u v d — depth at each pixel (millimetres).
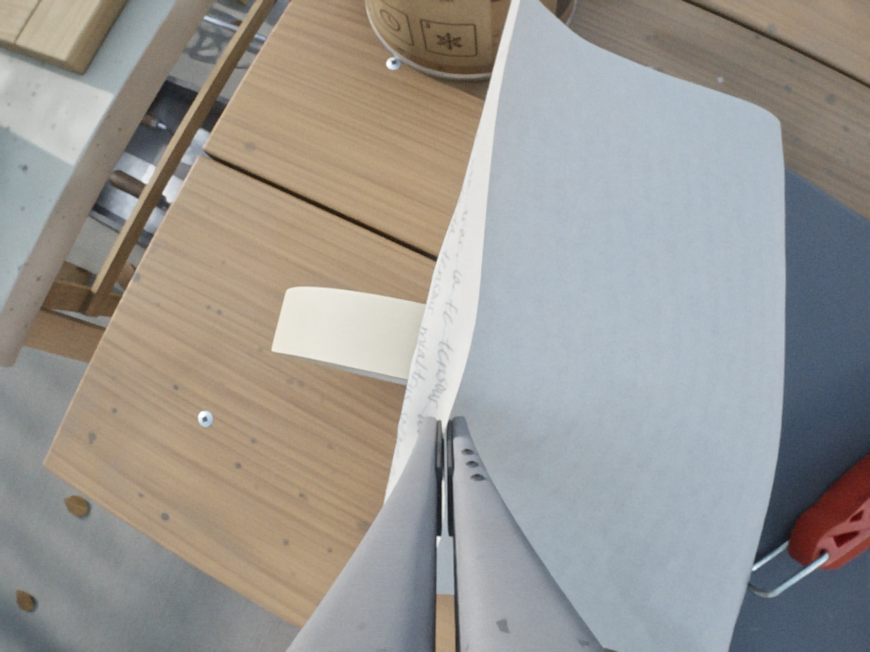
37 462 1136
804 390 240
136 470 261
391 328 160
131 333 270
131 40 370
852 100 260
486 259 166
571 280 176
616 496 203
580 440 183
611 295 180
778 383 209
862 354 240
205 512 256
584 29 275
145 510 258
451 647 240
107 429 265
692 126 204
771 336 207
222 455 259
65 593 1094
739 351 198
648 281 187
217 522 255
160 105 1212
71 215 375
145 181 1188
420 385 154
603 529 210
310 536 251
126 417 265
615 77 192
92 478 262
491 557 85
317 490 254
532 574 81
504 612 72
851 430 236
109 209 1186
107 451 263
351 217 271
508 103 164
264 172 276
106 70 368
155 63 383
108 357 270
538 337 167
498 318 163
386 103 277
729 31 269
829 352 241
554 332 169
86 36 356
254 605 1066
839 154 257
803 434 237
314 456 256
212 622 1066
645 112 197
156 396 265
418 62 270
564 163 182
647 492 201
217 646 1059
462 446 129
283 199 274
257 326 266
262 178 278
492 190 169
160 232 276
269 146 278
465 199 142
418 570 83
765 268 208
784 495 235
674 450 194
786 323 244
